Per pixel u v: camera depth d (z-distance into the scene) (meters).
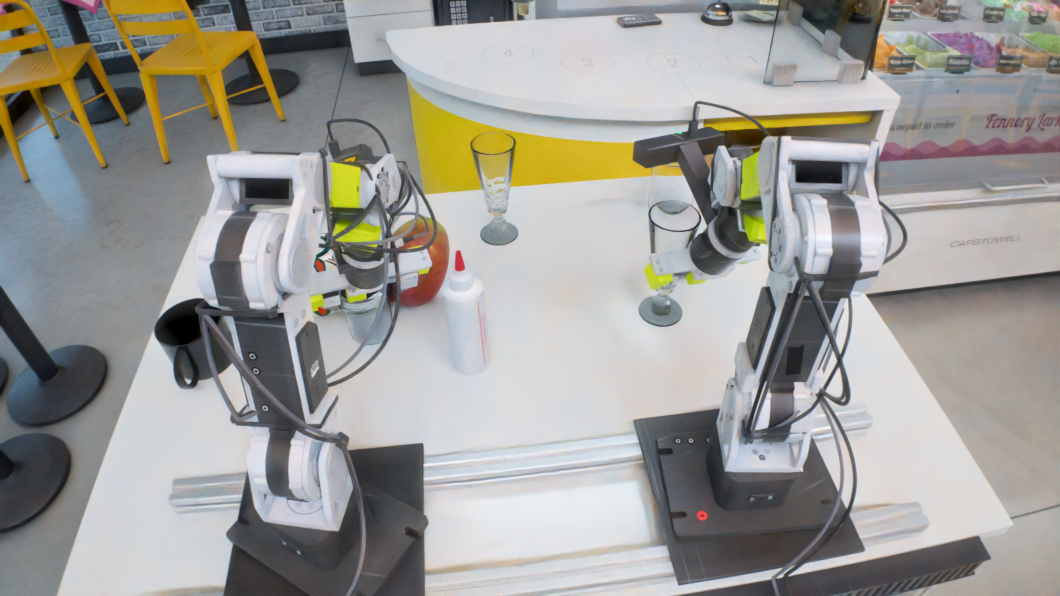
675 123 1.340
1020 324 1.983
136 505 0.731
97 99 3.204
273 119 3.079
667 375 0.873
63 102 3.363
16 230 2.466
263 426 0.555
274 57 3.658
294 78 3.375
